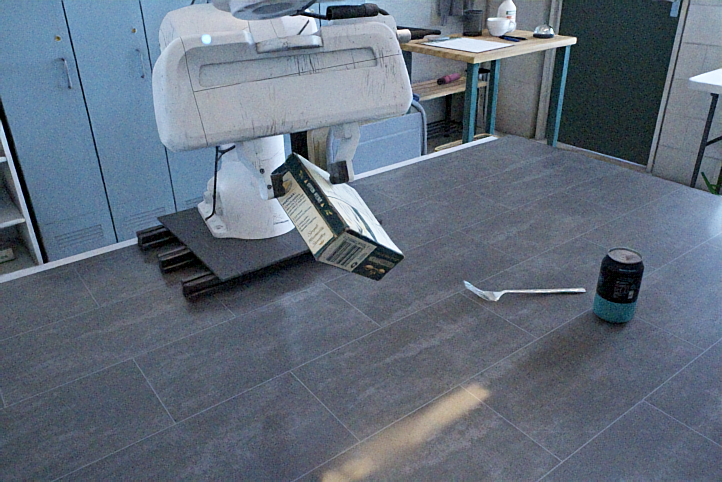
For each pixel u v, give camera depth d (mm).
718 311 903
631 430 693
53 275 1032
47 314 926
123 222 2766
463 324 884
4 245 2727
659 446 671
